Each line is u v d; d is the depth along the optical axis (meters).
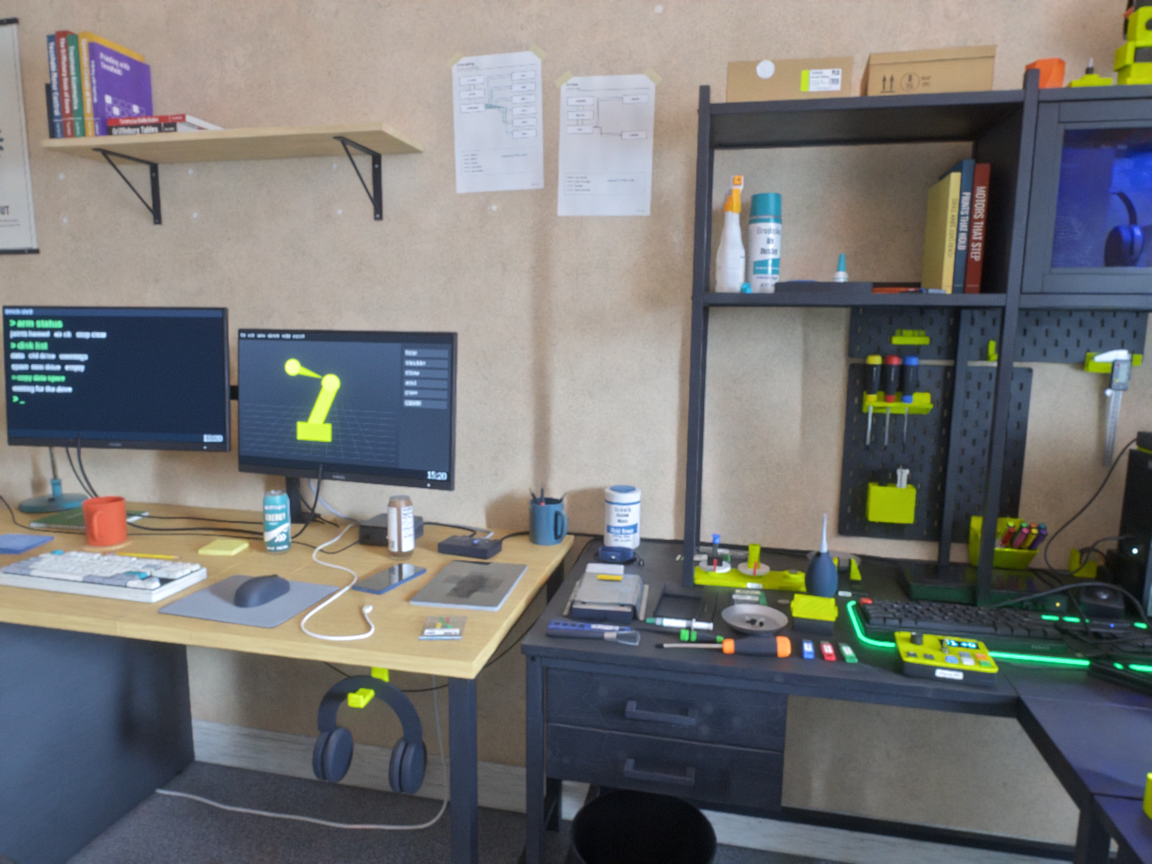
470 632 1.209
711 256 1.620
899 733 1.681
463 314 1.759
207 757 2.093
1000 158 1.308
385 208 1.763
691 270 1.633
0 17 1.913
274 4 1.750
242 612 1.270
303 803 1.924
